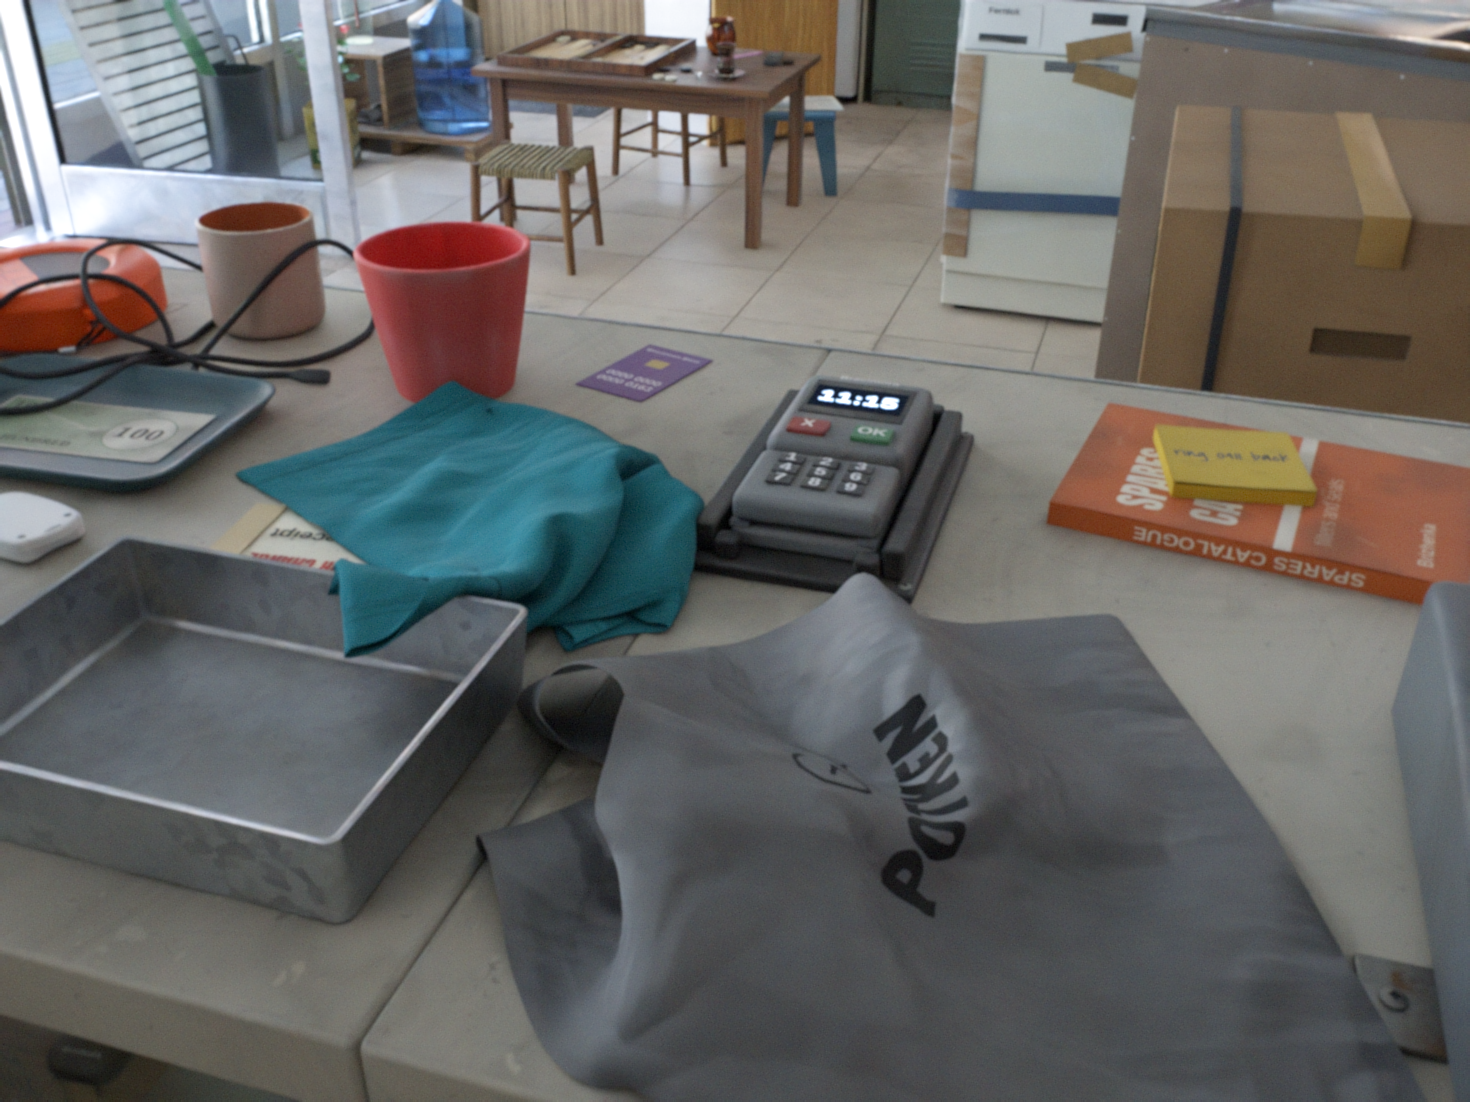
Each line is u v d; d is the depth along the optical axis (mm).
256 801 555
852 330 3663
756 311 3779
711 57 4391
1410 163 1797
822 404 795
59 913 504
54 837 522
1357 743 600
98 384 885
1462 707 508
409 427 855
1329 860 536
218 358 933
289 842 479
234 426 836
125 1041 495
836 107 4711
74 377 914
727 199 4720
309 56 3846
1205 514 750
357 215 4089
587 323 1029
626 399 909
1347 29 2411
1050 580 716
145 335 998
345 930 499
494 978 480
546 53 4385
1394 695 631
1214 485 760
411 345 864
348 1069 462
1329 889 522
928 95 5933
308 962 485
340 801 555
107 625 648
